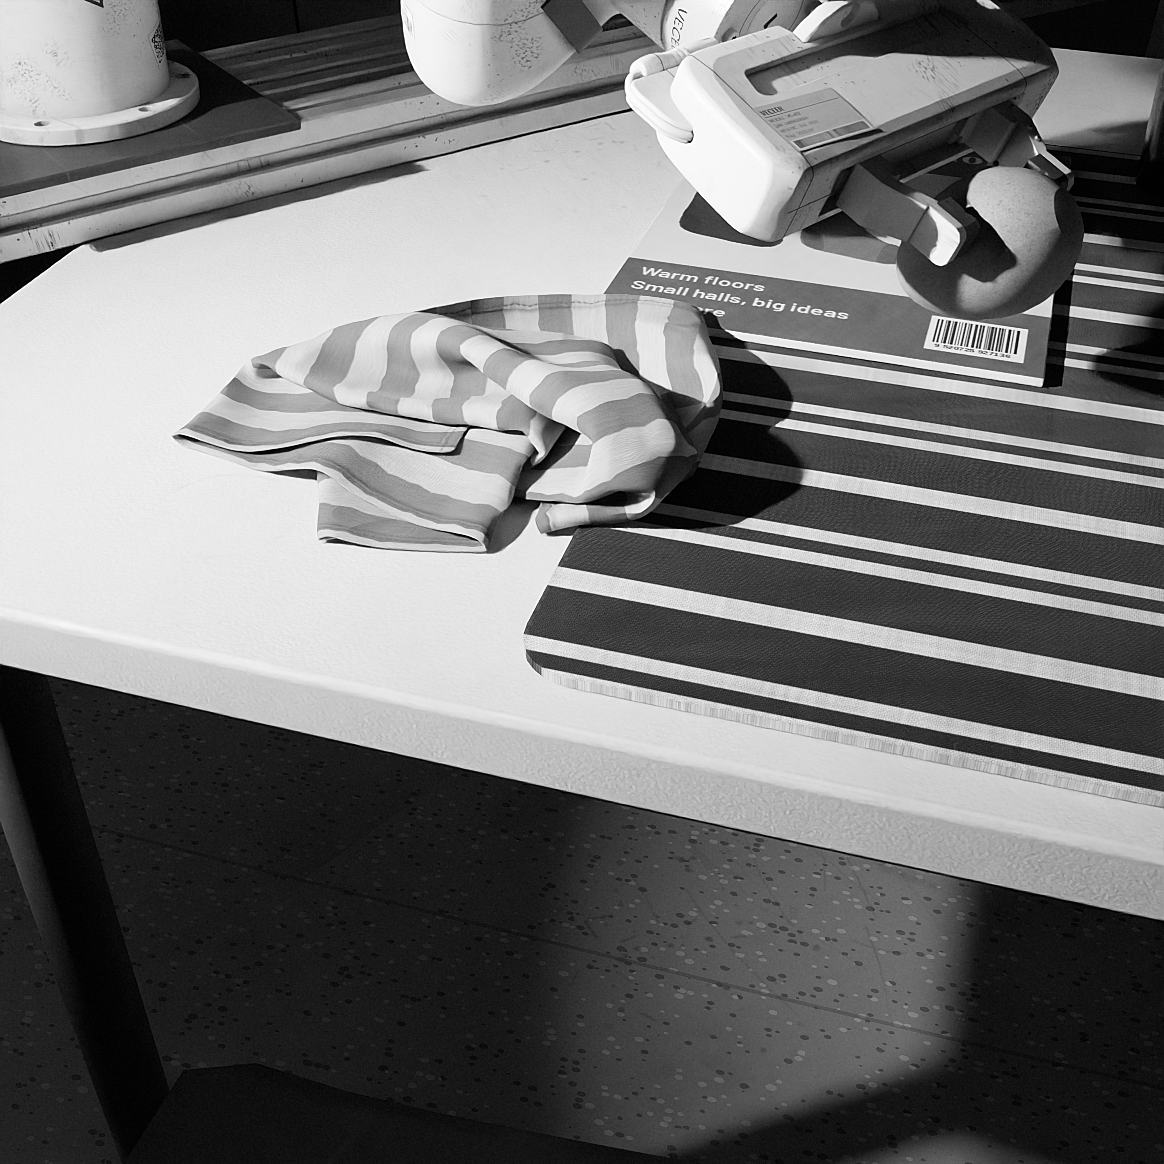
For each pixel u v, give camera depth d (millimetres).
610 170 855
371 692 490
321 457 582
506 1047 1234
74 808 705
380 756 1515
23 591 531
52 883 716
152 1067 834
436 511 567
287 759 1511
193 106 803
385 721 495
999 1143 1161
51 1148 1154
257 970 1297
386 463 586
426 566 544
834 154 534
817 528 557
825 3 577
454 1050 1231
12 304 717
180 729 1546
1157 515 564
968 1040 1239
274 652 504
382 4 2773
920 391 640
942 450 601
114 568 543
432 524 560
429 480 580
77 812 709
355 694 492
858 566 537
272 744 1529
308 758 1512
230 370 663
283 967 1299
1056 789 452
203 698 516
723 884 1379
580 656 496
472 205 813
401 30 941
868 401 633
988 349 660
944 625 510
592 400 559
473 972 1296
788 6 615
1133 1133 1167
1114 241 769
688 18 597
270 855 1406
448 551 550
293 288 730
